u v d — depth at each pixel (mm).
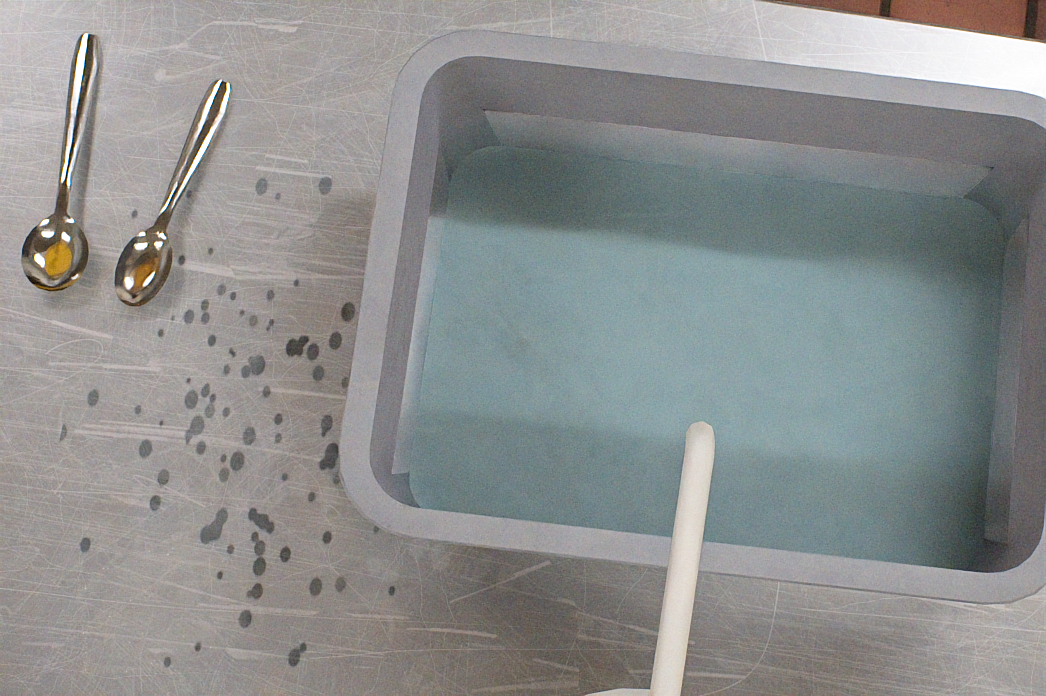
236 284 1387
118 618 1332
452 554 1342
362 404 1233
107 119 1416
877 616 1332
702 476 989
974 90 1282
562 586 1337
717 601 1335
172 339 1378
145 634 1329
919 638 1329
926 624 1331
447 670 1324
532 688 1321
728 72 1285
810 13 1435
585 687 1321
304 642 1328
